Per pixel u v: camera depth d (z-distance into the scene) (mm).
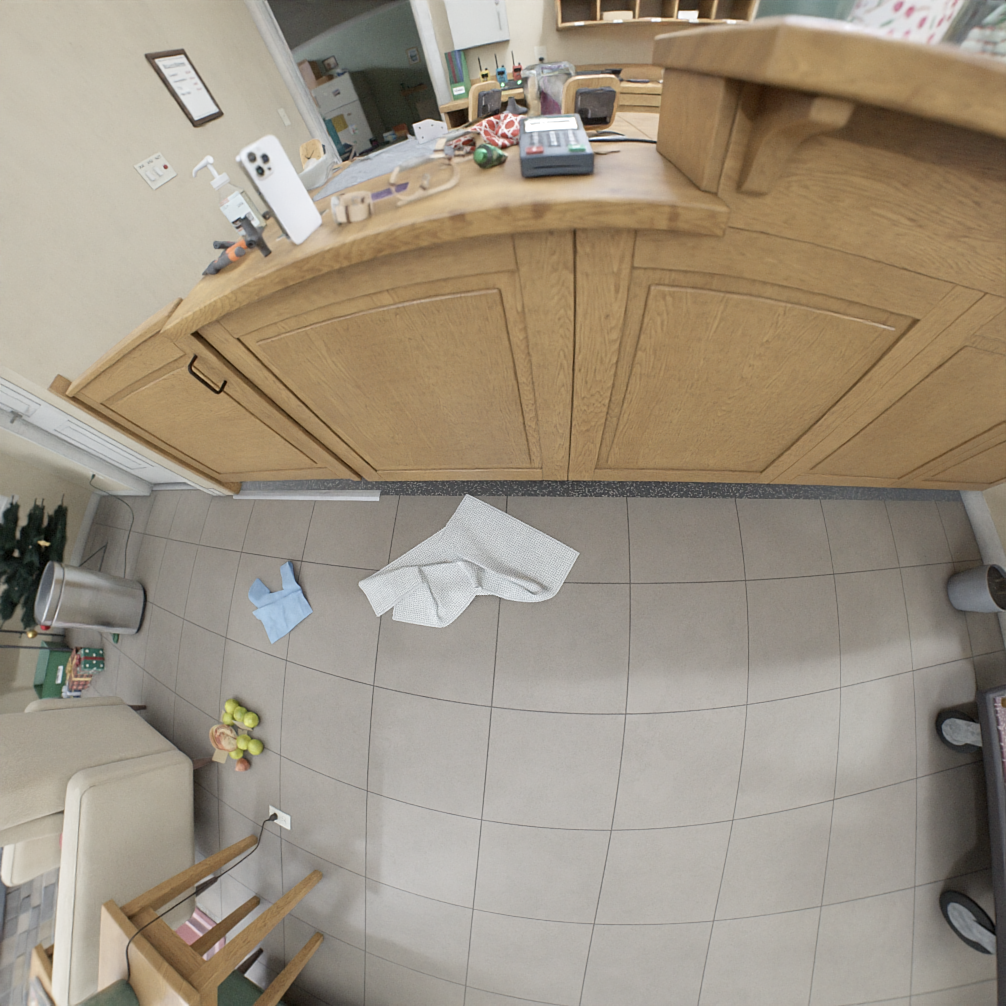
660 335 450
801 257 255
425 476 1061
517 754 822
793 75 76
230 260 362
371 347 531
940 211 128
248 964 464
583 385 590
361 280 395
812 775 574
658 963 423
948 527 687
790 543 876
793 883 437
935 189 116
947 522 695
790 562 855
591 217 258
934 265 174
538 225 275
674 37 136
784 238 243
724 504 976
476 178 304
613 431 739
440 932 575
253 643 1095
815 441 615
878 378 376
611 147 314
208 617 1179
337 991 466
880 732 546
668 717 781
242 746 882
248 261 366
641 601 926
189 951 274
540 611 974
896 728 529
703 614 871
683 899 512
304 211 306
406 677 965
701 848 579
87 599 939
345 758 882
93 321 609
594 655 896
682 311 398
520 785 781
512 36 846
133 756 633
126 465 1341
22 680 1025
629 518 1026
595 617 937
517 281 402
